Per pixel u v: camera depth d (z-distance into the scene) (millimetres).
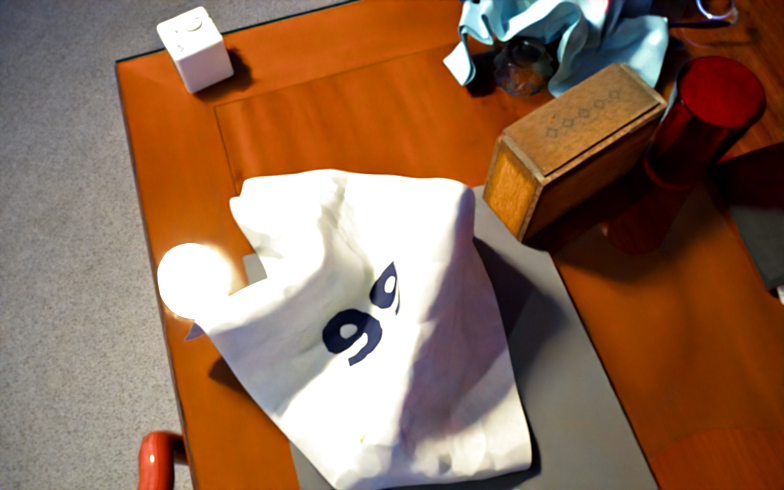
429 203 520
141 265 1539
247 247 646
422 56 746
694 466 562
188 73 686
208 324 509
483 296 608
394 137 701
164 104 717
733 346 606
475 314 595
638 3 730
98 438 1375
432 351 509
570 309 611
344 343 589
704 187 676
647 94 582
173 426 1386
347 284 581
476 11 700
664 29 709
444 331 518
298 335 581
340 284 574
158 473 568
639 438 572
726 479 557
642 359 601
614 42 705
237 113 713
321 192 625
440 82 731
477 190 664
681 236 653
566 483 548
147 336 1467
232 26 1840
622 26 697
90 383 1423
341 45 751
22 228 1578
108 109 1722
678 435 573
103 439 1374
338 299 588
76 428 1383
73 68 1780
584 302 624
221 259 641
